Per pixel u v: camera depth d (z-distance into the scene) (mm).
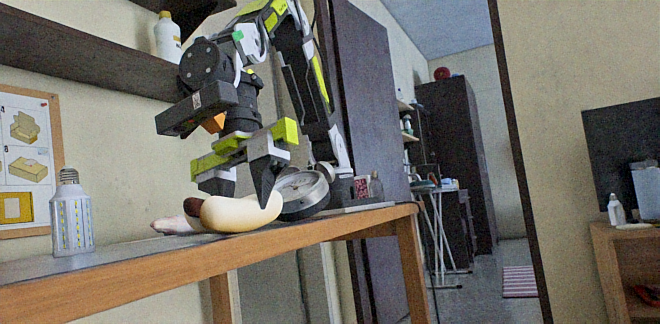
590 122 1934
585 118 1942
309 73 884
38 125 1077
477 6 5126
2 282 277
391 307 2795
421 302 1194
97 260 379
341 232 673
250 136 588
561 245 2101
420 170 3745
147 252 392
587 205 2063
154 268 333
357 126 2797
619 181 1889
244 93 615
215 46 562
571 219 2087
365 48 3101
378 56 3290
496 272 4056
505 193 6408
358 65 2955
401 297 2950
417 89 5547
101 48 1012
